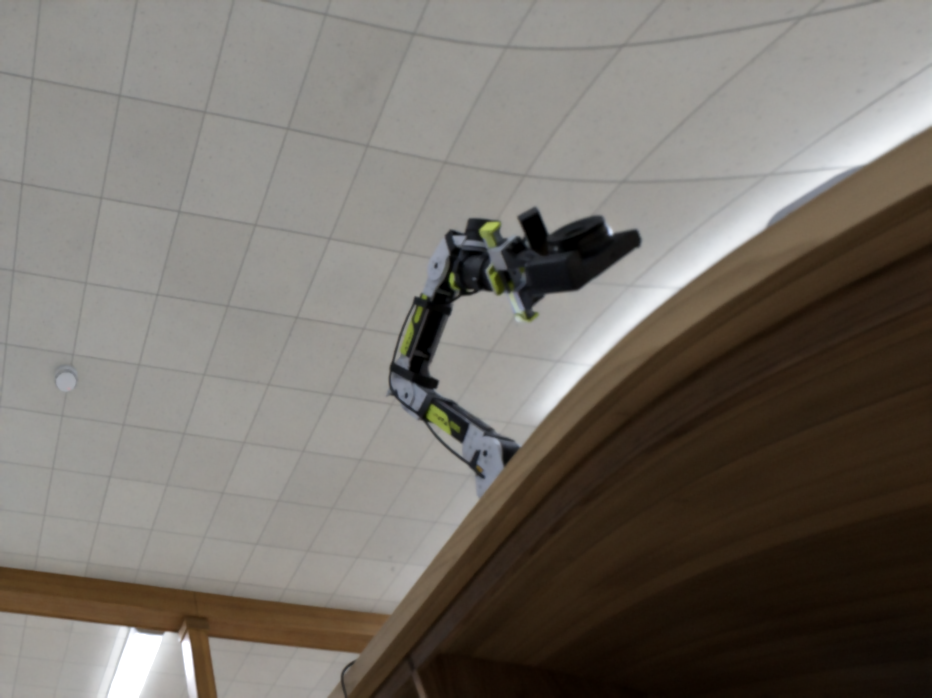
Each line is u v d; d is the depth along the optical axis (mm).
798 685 1252
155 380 2800
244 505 3274
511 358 2701
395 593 3707
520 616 1210
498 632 1244
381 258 2434
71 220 2359
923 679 1199
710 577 1108
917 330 839
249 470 3123
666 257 2438
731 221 2374
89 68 2051
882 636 1151
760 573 1092
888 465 953
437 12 1941
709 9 2010
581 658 1282
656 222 2357
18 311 2597
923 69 2175
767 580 1100
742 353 839
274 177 2254
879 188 762
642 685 1316
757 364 830
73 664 4224
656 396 891
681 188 2293
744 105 2165
